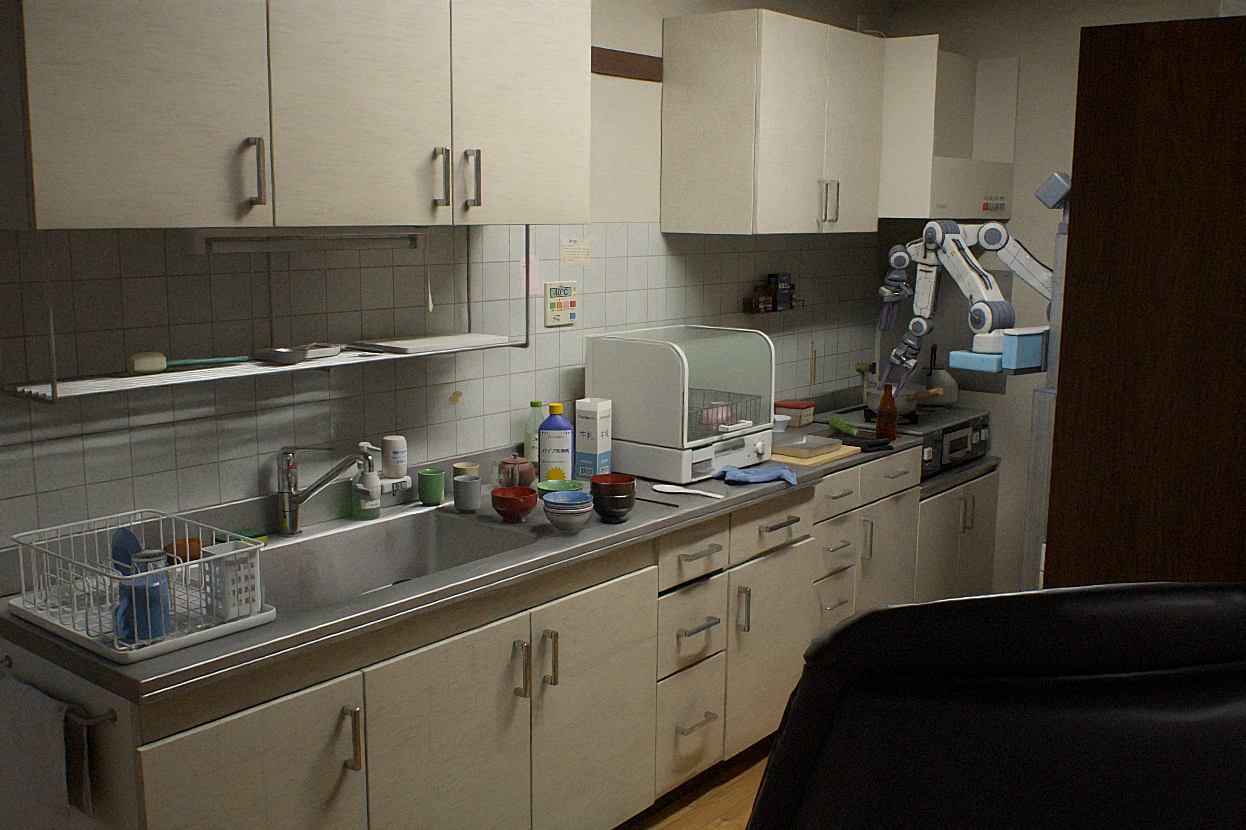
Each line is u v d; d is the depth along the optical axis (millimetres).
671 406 3224
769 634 3399
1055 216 4430
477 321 3188
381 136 2423
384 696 2306
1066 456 1784
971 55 4546
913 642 932
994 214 4408
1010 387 4620
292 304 2733
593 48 3405
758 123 3488
